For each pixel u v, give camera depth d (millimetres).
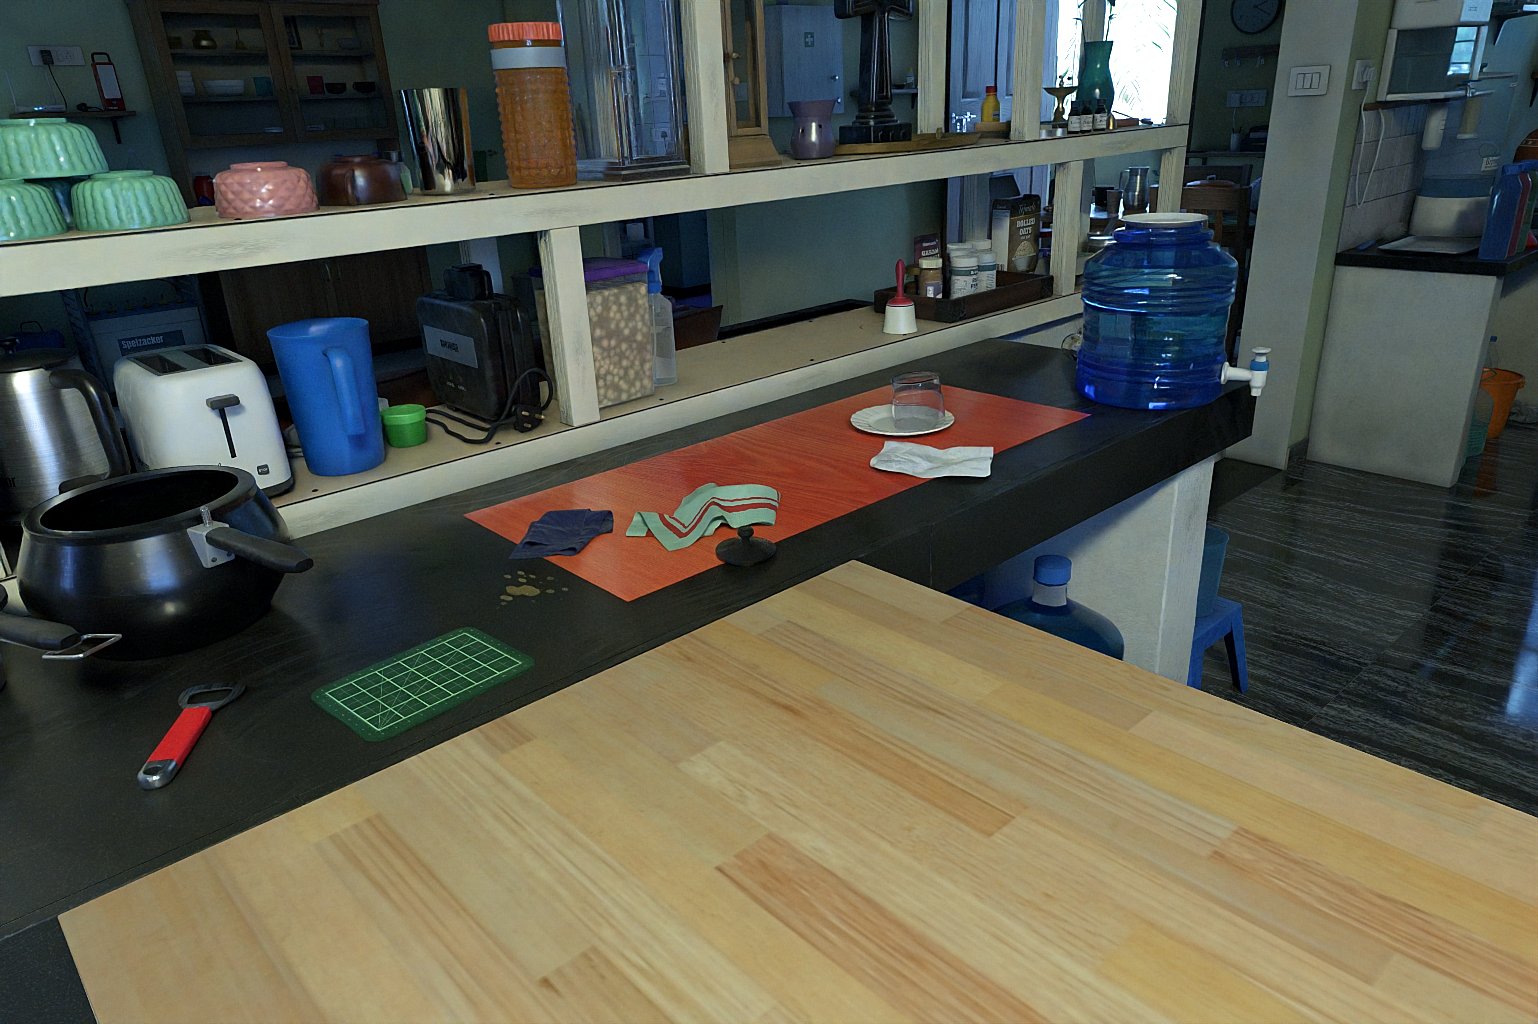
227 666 1069
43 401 1254
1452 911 543
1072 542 2058
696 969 527
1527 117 4626
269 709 987
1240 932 535
